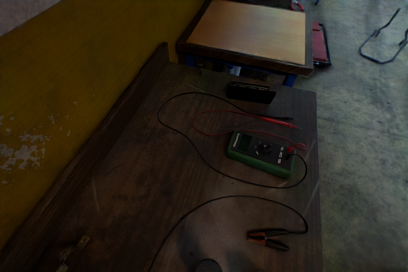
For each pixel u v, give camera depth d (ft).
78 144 1.668
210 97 2.419
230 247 1.509
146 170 1.850
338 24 9.767
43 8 1.145
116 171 1.836
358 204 4.733
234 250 1.499
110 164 1.875
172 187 1.764
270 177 1.844
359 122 6.199
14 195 1.254
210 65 6.089
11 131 1.144
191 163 1.904
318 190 1.785
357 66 7.853
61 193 1.487
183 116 2.236
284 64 2.862
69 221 1.582
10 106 1.107
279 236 1.562
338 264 4.025
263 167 1.814
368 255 4.131
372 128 6.076
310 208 1.692
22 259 1.307
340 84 7.207
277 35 3.273
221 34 3.242
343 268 3.988
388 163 5.393
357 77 7.462
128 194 1.718
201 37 3.174
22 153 1.236
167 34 2.749
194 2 3.440
